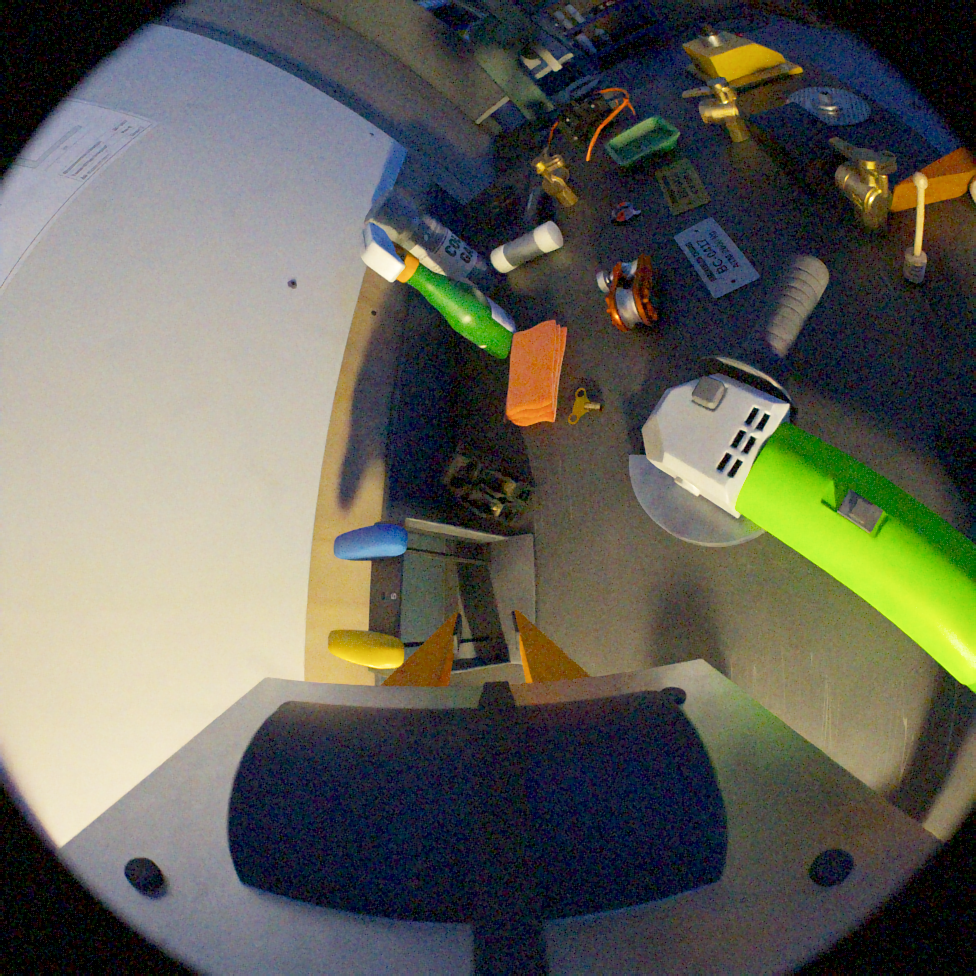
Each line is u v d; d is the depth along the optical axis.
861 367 0.195
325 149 0.406
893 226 0.167
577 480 0.355
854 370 0.199
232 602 0.249
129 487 0.204
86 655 0.150
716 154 0.306
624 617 0.290
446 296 0.386
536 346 0.406
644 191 0.373
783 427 0.167
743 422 0.174
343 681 0.335
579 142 0.486
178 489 0.235
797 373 0.232
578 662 0.306
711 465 0.182
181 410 0.245
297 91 0.370
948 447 0.141
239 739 0.055
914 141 0.118
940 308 0.143
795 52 0.813
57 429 0.161
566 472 0.366
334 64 0.494
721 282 0.287
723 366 0.195
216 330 0.276
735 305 0.277
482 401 0.482
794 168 0.216
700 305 0.301
